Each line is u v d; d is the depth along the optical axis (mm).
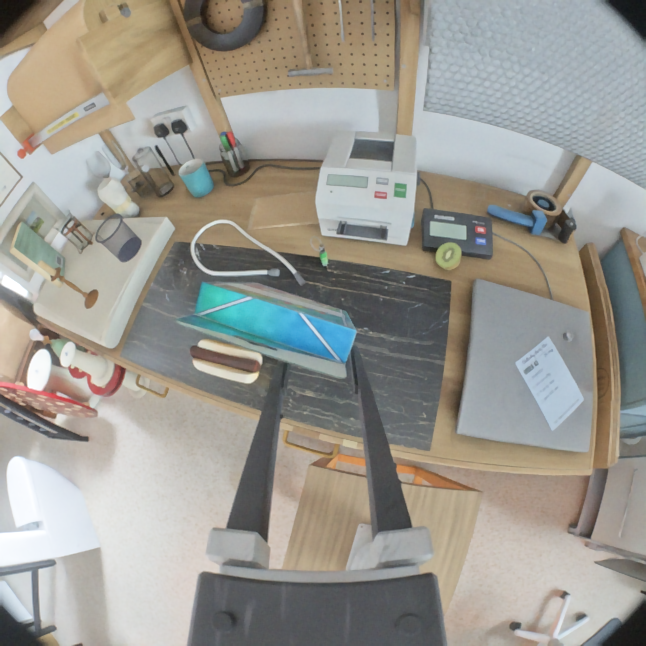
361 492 538
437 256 543
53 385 1174
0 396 817
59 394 1517
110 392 1167
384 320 525
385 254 586
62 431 1206
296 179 722
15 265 556
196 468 1253
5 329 1041
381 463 96
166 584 968
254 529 75
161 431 1349
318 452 534
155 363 546
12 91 286
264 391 497
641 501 484
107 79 305
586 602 577
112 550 1047
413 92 480
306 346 159
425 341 499
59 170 634
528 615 669
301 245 621
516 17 130
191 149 814
